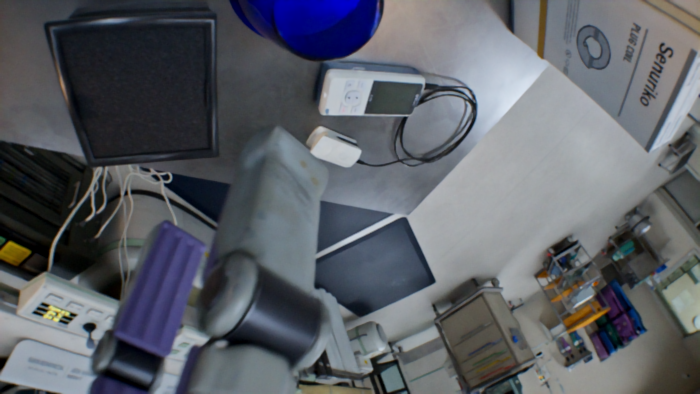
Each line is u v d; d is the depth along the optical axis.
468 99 0.472
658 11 0.185
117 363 0.068
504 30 0.396
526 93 1.778
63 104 0.295
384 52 0.378
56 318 0.691
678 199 3.938
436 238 2.741
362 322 3.771
